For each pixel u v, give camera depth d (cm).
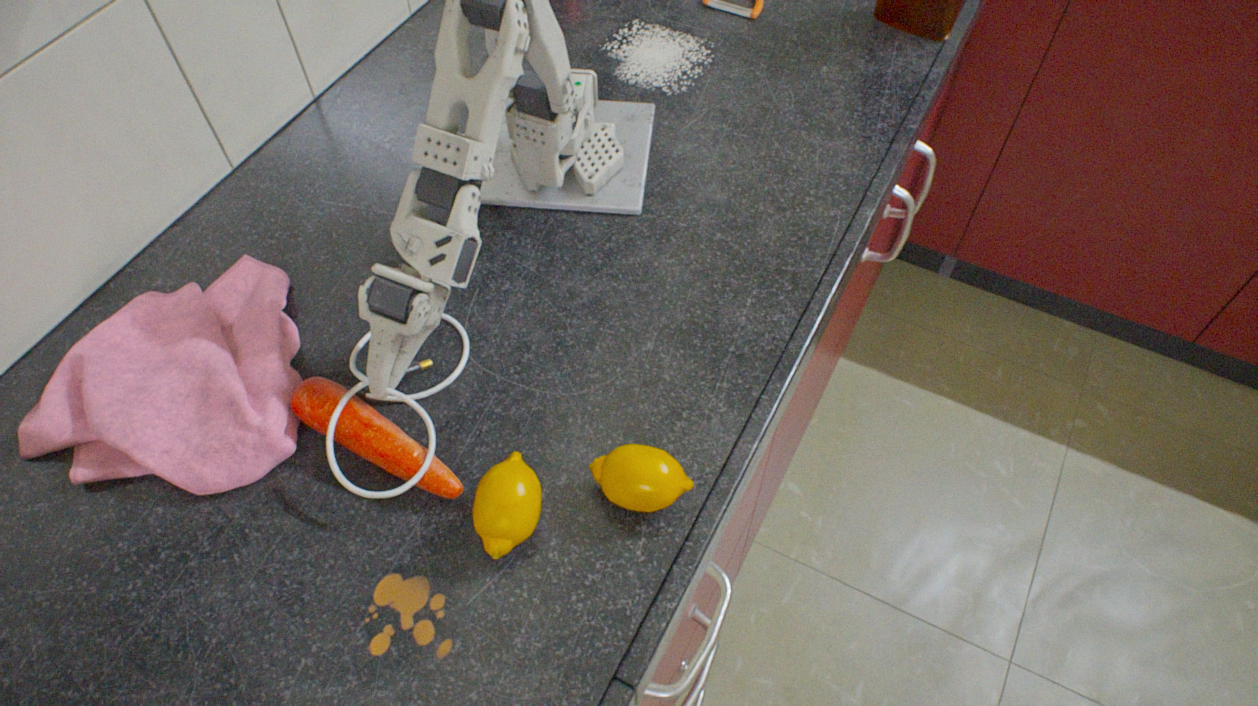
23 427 64.3
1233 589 143.5
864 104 88.5
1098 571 145.7
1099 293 165.3
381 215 79.7
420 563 59.9
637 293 74.0
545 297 73.8
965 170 159.1
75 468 63.2
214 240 78.1
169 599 58.5
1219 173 136.1
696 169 83.0
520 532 57.9
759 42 94.9
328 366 69.7
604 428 66.1
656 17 97.8
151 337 70.8
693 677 70.1
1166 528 150.1
